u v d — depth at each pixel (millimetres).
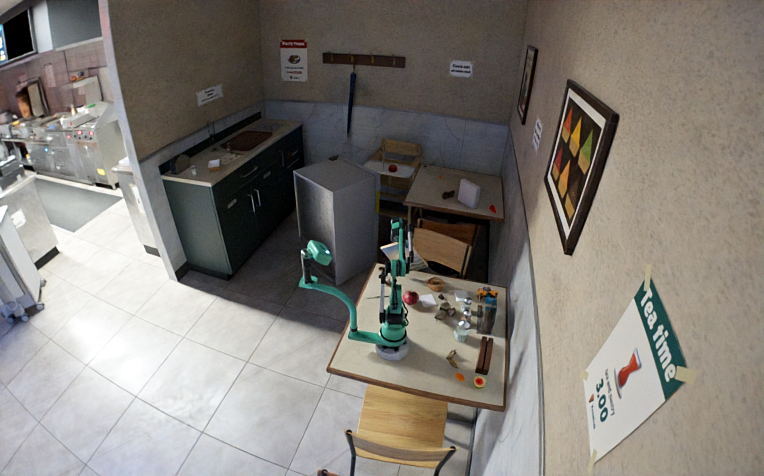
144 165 2213
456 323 1580
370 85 3206
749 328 251
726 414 247
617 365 533
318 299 2709
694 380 320
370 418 1472
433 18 2731
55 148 3990
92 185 4232
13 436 1348
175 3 2059
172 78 2270
